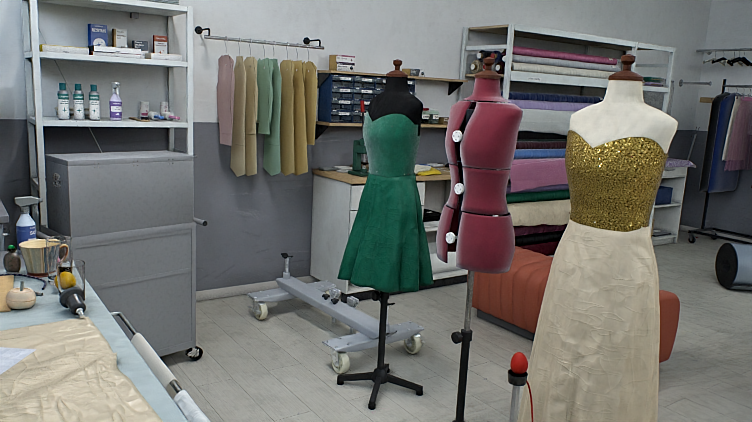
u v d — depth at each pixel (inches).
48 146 140.52
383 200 111.14
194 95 156.91
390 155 109.68
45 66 137.37
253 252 173.95
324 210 175.60
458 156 100.12
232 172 166.25
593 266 75.17
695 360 144.79
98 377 45.22
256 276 175.81
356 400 117.88
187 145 142.81
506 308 153.82
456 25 199.98
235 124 158.82
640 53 256.69
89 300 61.69
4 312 57.47
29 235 89.96
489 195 92.40
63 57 125.17
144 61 133.94
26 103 135.79
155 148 153.85
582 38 202.62
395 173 110.56
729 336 161.29
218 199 165.40
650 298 73.70
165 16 149.62
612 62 221.47
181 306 126.62
